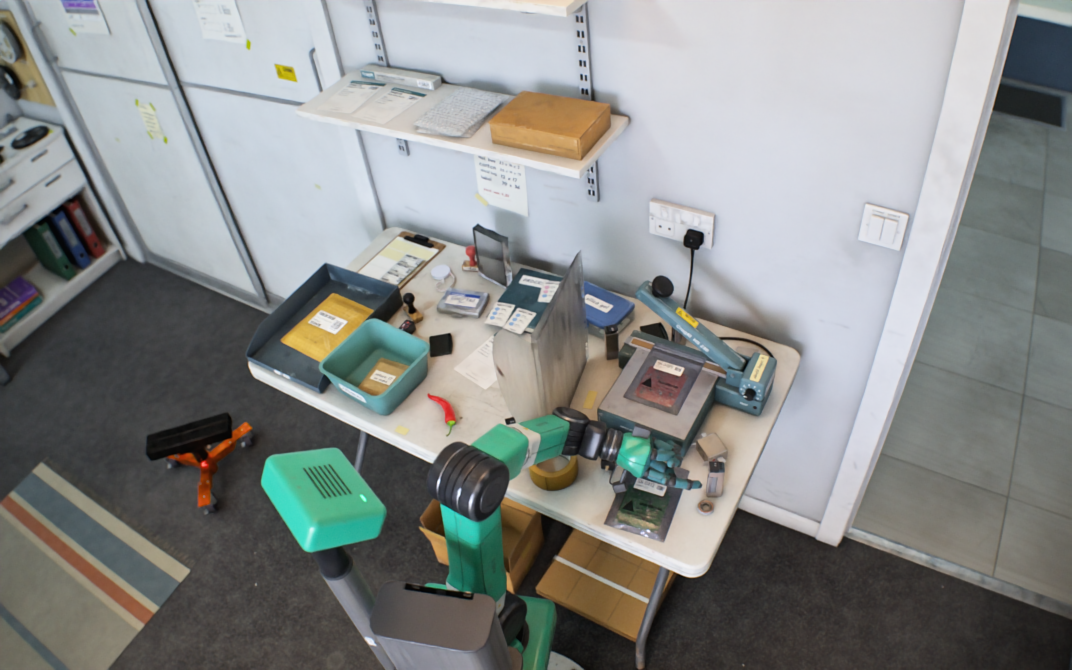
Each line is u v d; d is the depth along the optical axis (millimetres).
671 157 1571
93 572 2279
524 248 2005
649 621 1764
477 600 1094
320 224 2568
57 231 3236
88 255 3455
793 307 1657
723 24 1314
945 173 1248
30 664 2050
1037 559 1974
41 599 2215
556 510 1459
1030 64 3818
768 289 1662
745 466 1479
